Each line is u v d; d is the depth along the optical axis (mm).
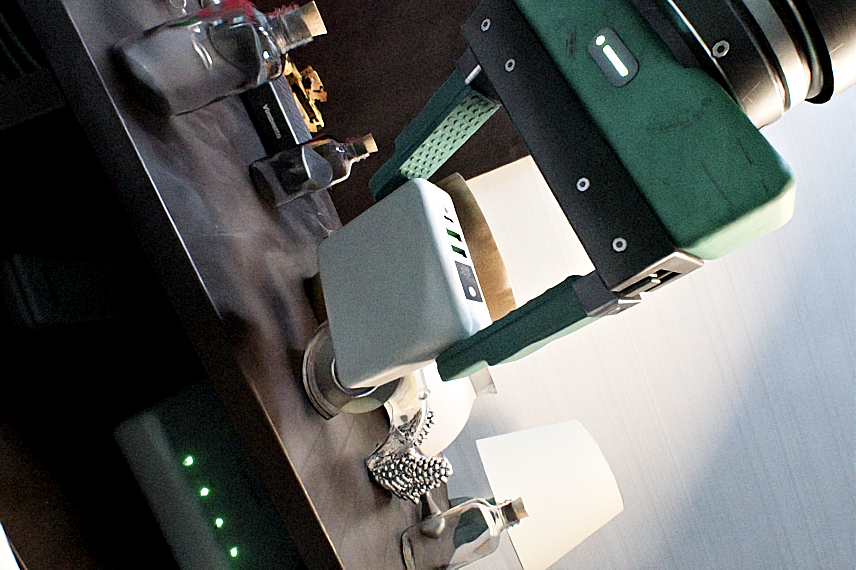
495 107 173
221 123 301
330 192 684
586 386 792
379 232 189
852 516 877
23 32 340
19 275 237
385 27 668
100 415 269
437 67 682
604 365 790
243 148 326
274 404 211
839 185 793
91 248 318
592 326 780
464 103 163
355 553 232
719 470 837
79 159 229
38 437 228
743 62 93
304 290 332
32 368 239
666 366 802
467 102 164
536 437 594
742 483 845
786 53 91
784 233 794
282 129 384
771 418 835
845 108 778
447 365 162
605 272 110
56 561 212
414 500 340
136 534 260
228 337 195
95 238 326
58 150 212
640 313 785
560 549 533
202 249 204
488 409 779
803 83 98
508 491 532
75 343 273
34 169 221
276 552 333
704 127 95
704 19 91
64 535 221
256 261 262
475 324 164
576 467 548
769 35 90
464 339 160
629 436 811
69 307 257
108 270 300
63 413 246
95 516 240
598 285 120
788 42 90
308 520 208
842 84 97
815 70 95
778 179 87
